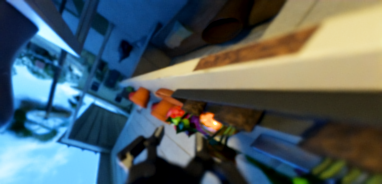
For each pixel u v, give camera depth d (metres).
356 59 0.054
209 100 0.153
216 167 0.086
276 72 0.083
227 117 0.141
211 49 0.746
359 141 0.067
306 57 0.064
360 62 0.054
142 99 0.502
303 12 0.121
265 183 0.323
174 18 0.614
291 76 0.080
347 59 0.055
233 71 0.105
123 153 0.123
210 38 0.521
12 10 0.193
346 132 0.072
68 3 1.330
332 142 0.074
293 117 0.123
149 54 0.992
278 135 0.218
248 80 0.107
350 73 0.060
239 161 0.392
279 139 0.232
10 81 0.282
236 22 0.448
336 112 0.067
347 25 0.056
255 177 0.345
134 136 1.316
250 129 0.128
